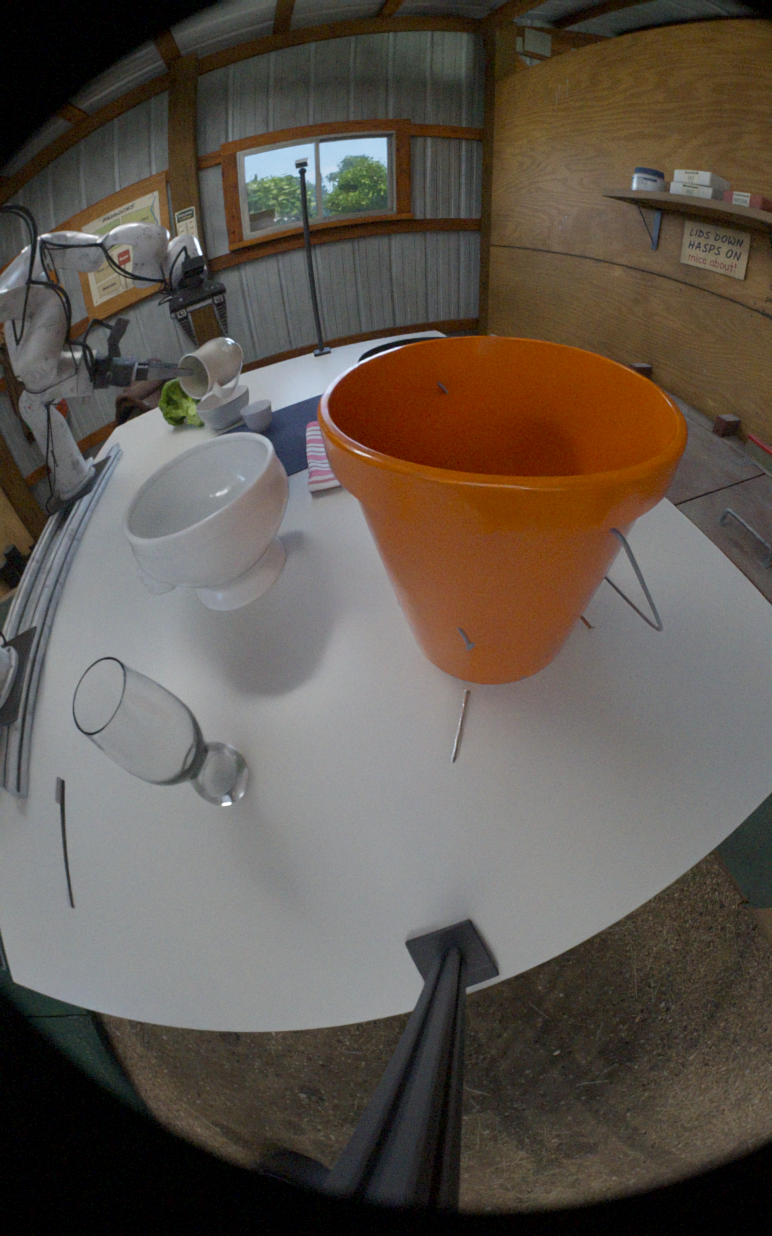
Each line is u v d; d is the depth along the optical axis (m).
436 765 0.347
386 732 0.366
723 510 0.811
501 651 0.328
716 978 0.623
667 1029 0.526
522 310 1.894
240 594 0.454
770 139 0.359
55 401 0.469
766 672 0.407
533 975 0.725
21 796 0.212
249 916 0.227
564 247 1.387
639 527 0.575
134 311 1.259
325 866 0.274
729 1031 0.451
